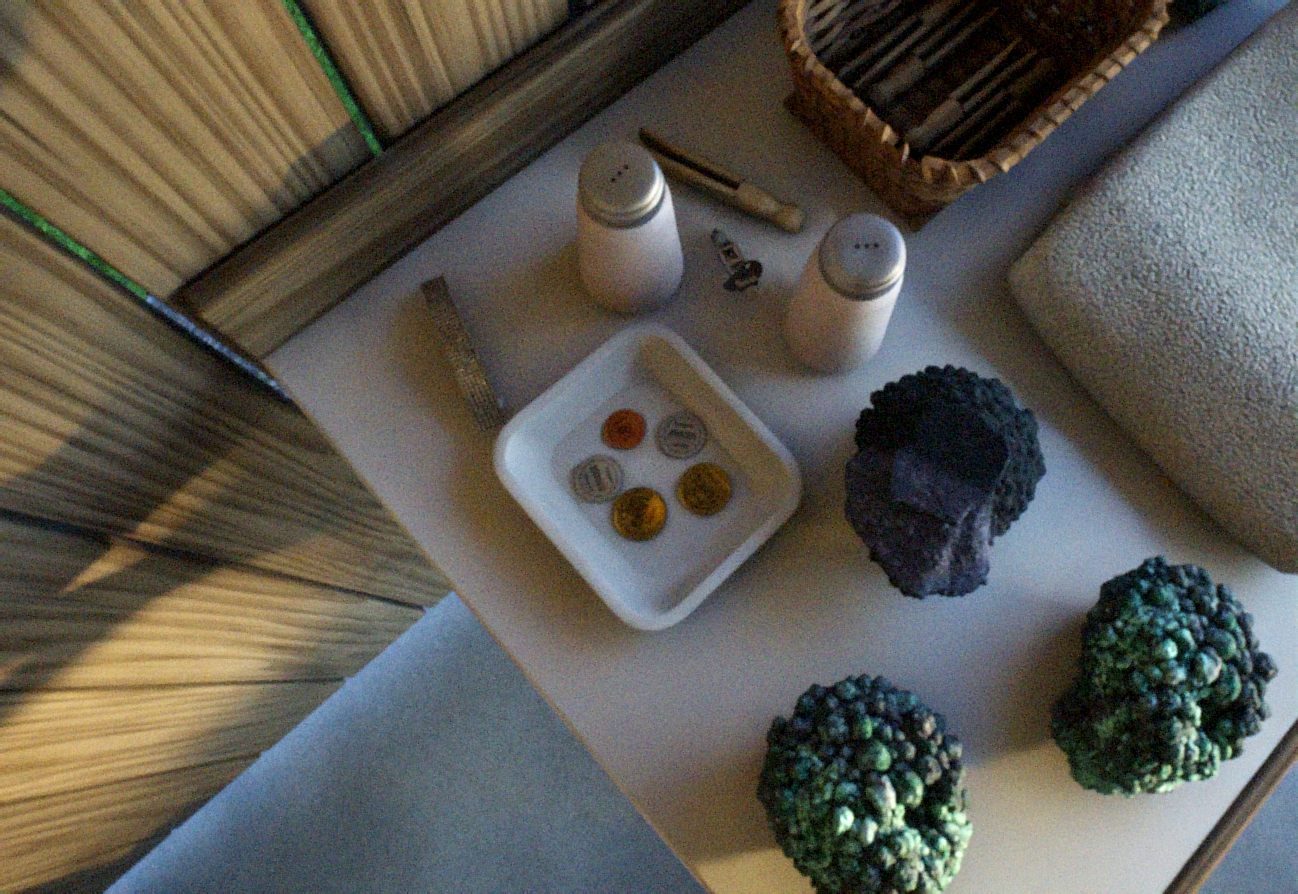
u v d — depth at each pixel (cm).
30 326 39.3
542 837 124.0
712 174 54.7
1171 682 43.1
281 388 139.5
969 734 47.5
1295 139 53.5
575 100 53.2
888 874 40.2
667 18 53.8
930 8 58.2
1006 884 45.5
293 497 69.7
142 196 38.4
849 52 58.3
